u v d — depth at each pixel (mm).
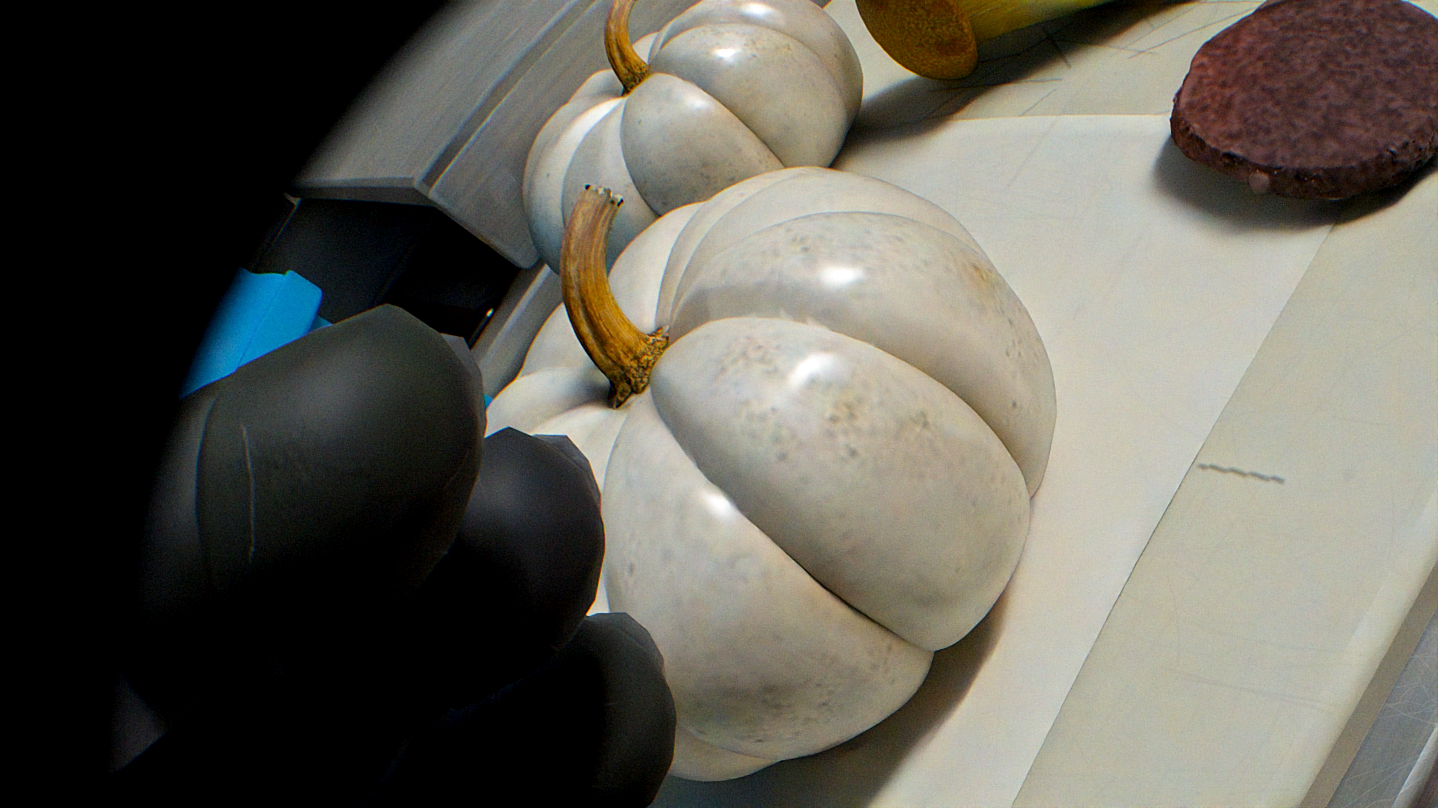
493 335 265
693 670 115
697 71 167
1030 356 134
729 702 120
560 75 219
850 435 109
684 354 104
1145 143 179
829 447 108
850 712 133
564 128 174
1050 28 208
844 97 205
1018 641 156
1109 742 147
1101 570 153
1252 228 162
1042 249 179
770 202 114
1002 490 130
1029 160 190
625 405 119
